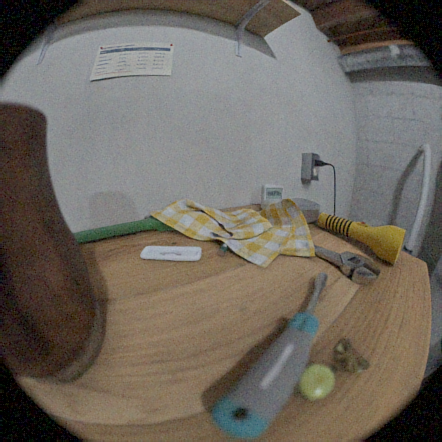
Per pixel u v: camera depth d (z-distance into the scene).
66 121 0.183
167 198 0.371
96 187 0.277
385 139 0.594
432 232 0.361
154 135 0.305
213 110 0.345
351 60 0.406
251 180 0.470
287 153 0.507
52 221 0.054
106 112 0.230
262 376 0.050
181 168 0.363
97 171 0.268
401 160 0.527
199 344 0.092
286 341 0.071
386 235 0.147
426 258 0.398
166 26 0.176
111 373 0.053
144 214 0.355
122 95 0.231
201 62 0.274
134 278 0.159
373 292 0.111
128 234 0.275
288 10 0.126
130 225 0.262
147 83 0.246
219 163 0.405
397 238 0.128
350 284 0.134
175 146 0.338
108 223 0.315
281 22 0.189
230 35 0.257
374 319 0.080
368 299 0.105
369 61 0.305
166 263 0.193
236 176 0.442
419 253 0.461
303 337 0.072
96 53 0.137
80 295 0.061
